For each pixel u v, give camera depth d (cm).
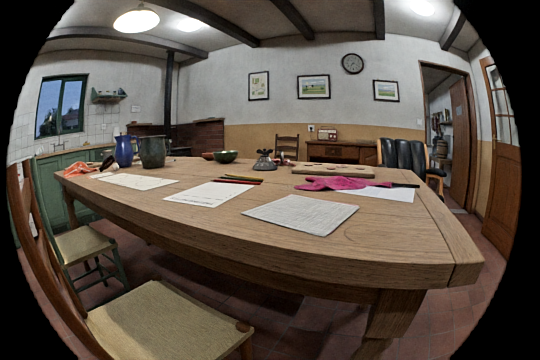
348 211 41.5
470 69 170.0
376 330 30.1
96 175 84.7
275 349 81.8
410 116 241.6
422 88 223.9
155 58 336.4
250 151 353.2
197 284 133.2
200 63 369.1
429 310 83.6
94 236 89.8
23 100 109.7
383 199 49.0
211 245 34.9
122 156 105.4
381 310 29.4
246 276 42.5
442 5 93.6
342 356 71.9
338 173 77.8
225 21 234.5
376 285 24.2
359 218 38.2
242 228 35.5
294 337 89.4
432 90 432.4
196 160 130.5
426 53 206.9
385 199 48.9
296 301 118.4
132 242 181.6
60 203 169.4
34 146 155.1
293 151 323.1
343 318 99.1
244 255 32.3
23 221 10.2
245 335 47.2
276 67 311.2
